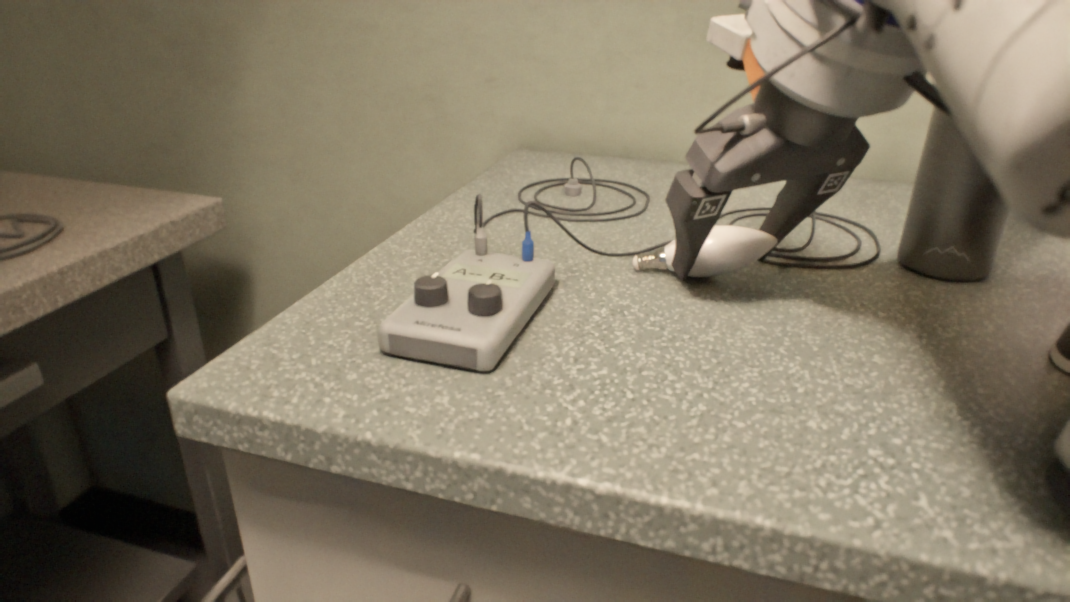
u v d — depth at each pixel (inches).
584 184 29.93
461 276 18.96
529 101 34.48
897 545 11.55
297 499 17.01
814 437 14.15
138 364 51.44
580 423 14.51
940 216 20.55
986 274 21.07
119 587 45.56
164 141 42.34
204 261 45.32
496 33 33.62
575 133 34.43
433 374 16.16
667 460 13.46
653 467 13.27
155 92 41.08
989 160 8.77
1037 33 7.75
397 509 16.08
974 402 15.34
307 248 42.35
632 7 31.30
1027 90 7.79
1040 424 14.63
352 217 40.44
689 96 32.11
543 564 15.37
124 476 57.69
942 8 9.35
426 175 37.88
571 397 15.36
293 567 18.17
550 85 33.84
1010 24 8.11
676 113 32.59
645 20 31.36
